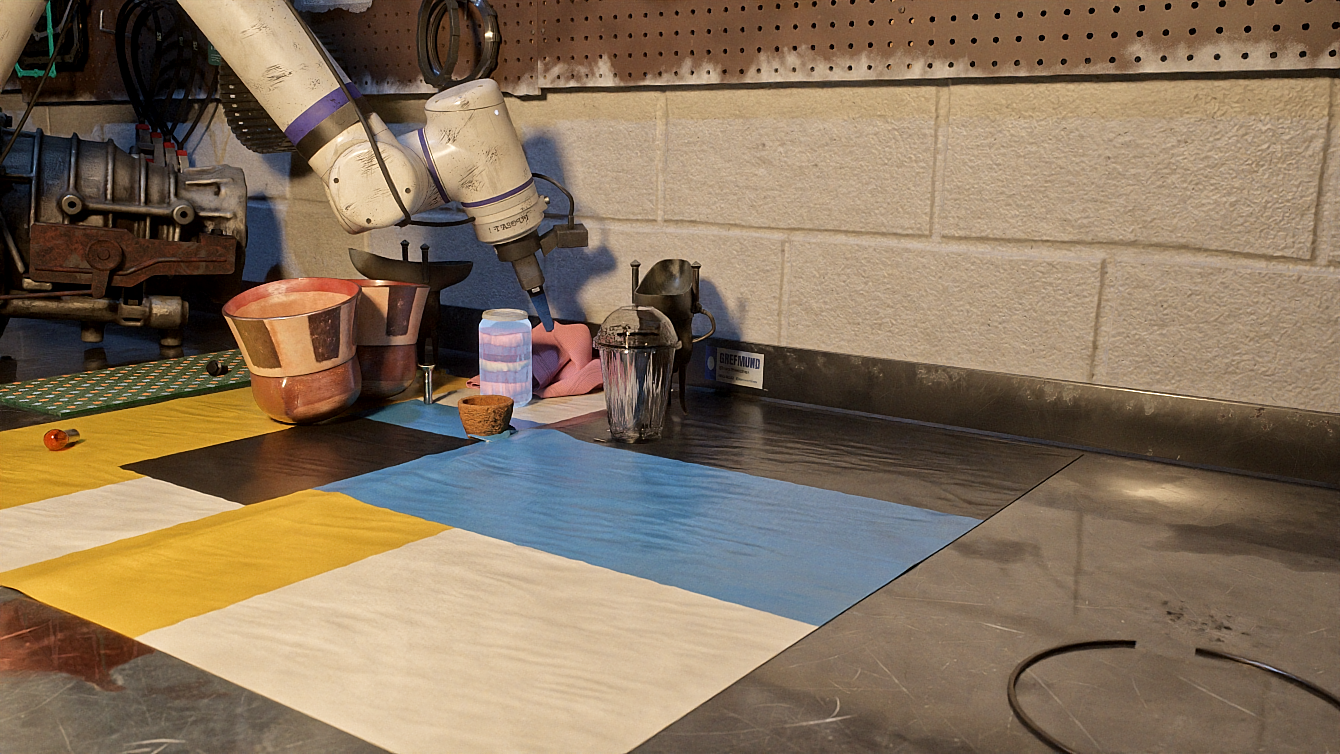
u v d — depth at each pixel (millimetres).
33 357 1829
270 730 681
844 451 1316
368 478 1187
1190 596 902
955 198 1399
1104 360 1330
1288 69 1153
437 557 966
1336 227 1175
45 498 1112
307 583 906
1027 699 730
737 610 863
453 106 1478
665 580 920
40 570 924
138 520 1051
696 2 1531
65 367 1752
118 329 2106
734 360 1599
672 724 694
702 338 1476
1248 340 1236
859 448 1329
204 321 2209
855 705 720
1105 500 1146
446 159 1500
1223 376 1256
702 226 1619
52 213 1767
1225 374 1254
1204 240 1247
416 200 1380
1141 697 735
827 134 1484
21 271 1735
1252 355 1236
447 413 1478
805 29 1447
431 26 1788
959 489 1174
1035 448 1338
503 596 884
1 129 1769
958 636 823
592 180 1713
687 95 1596
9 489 1139
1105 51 1248
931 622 847
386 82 1889
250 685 735
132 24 2272
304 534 1018
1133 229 1287
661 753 661
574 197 1737
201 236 1817
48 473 1195
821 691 738
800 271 1535
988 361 1405
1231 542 1027
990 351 1401
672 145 1622
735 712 709
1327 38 1129
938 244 1424
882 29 1389
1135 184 1279
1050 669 773
